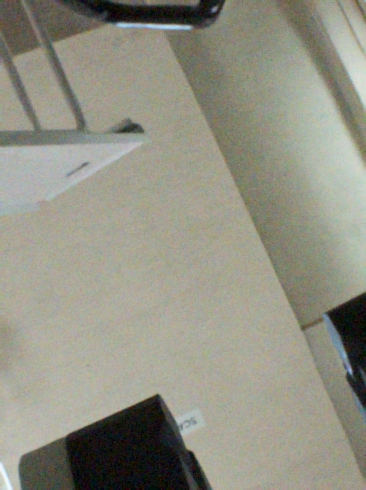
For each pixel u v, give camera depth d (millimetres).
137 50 3247
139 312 3095
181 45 3335
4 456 2951
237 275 3168
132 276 3111
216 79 3334
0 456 2949
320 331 3240
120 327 3077
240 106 3331
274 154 3321
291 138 3342
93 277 3090
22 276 3054
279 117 3348
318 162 3343
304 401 3134
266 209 3281
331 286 3273
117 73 3221
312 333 3234
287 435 3105
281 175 3312
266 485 3066
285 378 3136
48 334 3037
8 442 2960
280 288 3185
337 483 3105
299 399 3132
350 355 86
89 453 86
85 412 3014
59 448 89
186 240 3160
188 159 3209
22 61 3175
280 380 3132
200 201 3191
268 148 3321
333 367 3226
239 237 3192
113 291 3093
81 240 3104
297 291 3250
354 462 3127
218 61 3347
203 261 3158
